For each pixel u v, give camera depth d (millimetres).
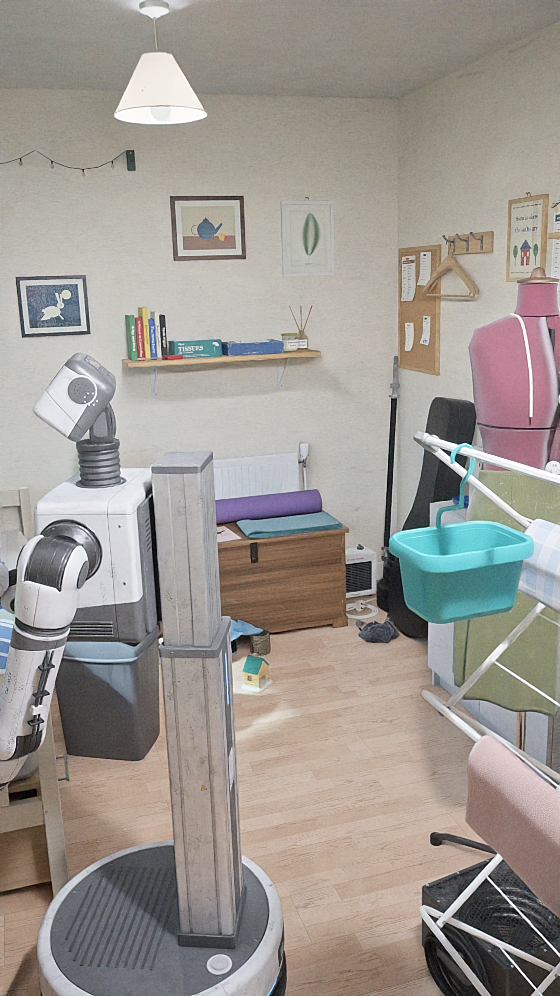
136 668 2817
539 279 1895
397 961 2031
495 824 1182
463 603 1186
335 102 3947
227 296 4006
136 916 1840
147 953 1737
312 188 4007
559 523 1951
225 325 4034
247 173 3903
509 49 3134
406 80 3647
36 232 3698
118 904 1879
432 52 3198
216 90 3718
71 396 1467
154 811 2638
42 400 1469
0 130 3566
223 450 4173
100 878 1961
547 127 2967
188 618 1591
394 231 4173
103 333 3878
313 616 3924
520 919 1887
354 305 4200
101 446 1553
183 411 4070
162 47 3008
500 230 3314
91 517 1474
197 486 1522
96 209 3748
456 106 3532
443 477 3662
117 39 2891
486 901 2036
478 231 3468
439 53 3216
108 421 1558
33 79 3411
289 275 4053
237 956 1724
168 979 1672
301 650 3742
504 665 2037
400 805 2627
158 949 1747
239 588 3783
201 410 4094
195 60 3200
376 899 2235
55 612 1391
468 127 3459
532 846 1104
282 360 4156
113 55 3092
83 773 2856
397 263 4216
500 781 1157
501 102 3218
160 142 3762
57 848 2182
